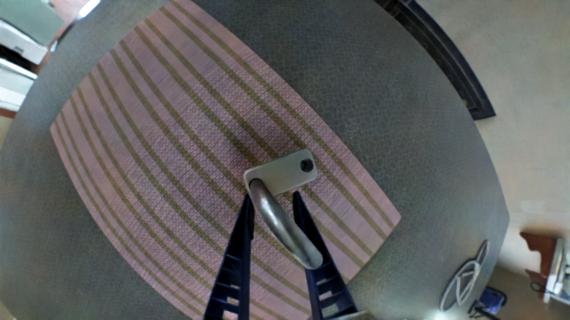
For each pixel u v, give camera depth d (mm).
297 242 68
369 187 236
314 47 242
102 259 164
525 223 561
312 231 122
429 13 375
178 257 187
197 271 189
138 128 189
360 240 229
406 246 249
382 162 248
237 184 207
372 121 249
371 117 249
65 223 152
